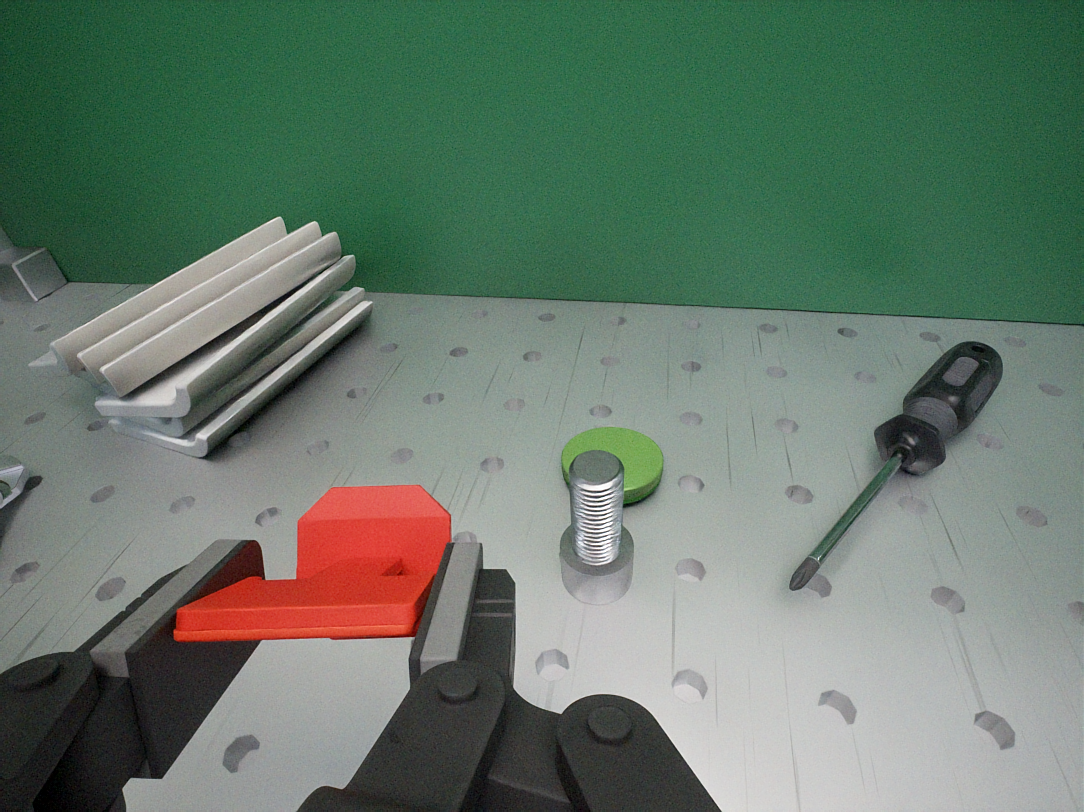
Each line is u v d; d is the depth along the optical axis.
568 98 0.349
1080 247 0.343
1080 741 0.185
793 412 0.322
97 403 0.319
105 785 0.075
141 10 0.362
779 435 0.308
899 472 0.282
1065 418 0.304
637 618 0.231
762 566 0.246
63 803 0.070
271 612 0.086
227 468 0.314
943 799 0.175
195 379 0.286
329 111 0.381
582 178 0.377
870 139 0.330
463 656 0.086
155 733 0.083
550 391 0.350
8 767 0.059
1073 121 0.305
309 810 0.050
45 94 0.411
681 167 0.361
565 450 0.291
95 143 0.428
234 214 0.444
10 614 0.248
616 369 0.363
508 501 0.283
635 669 0.215
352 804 0.051
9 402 0.376
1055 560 0.238
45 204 0.473
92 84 0.399
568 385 0.354
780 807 0.177
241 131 0.401
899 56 0.303
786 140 0.340
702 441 0.308
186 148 0.417
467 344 0.396
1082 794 0.173
